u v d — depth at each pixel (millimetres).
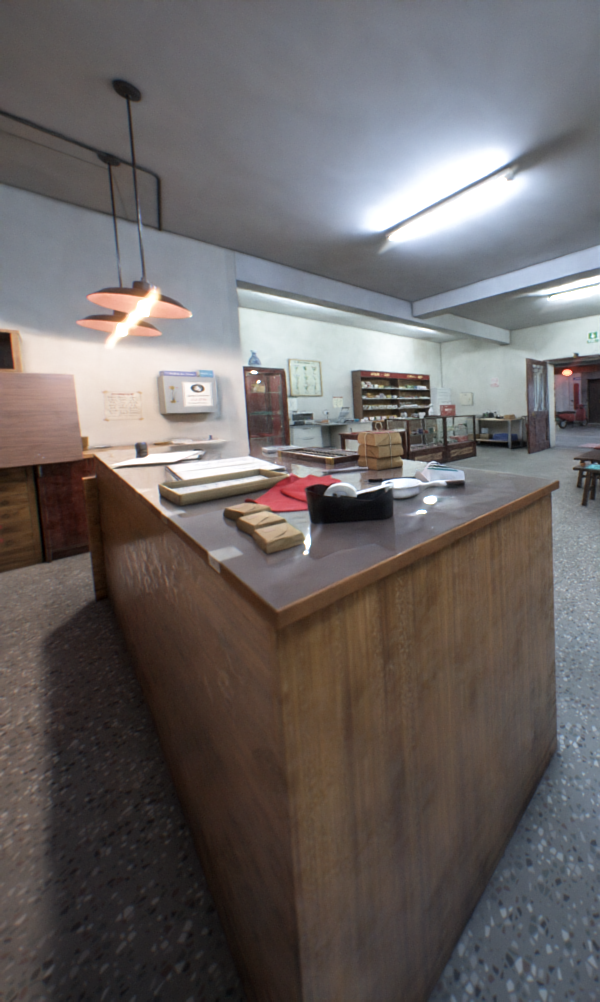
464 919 607
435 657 544
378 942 460
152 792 838
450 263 3700
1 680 1201
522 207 2667
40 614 1590
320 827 395
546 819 765
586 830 744
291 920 386
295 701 372
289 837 372
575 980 552
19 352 2058
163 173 2190
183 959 582
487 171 2243
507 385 7355
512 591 729
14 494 2048
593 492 3195
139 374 2771
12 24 1333
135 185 1634
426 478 840
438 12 1325
